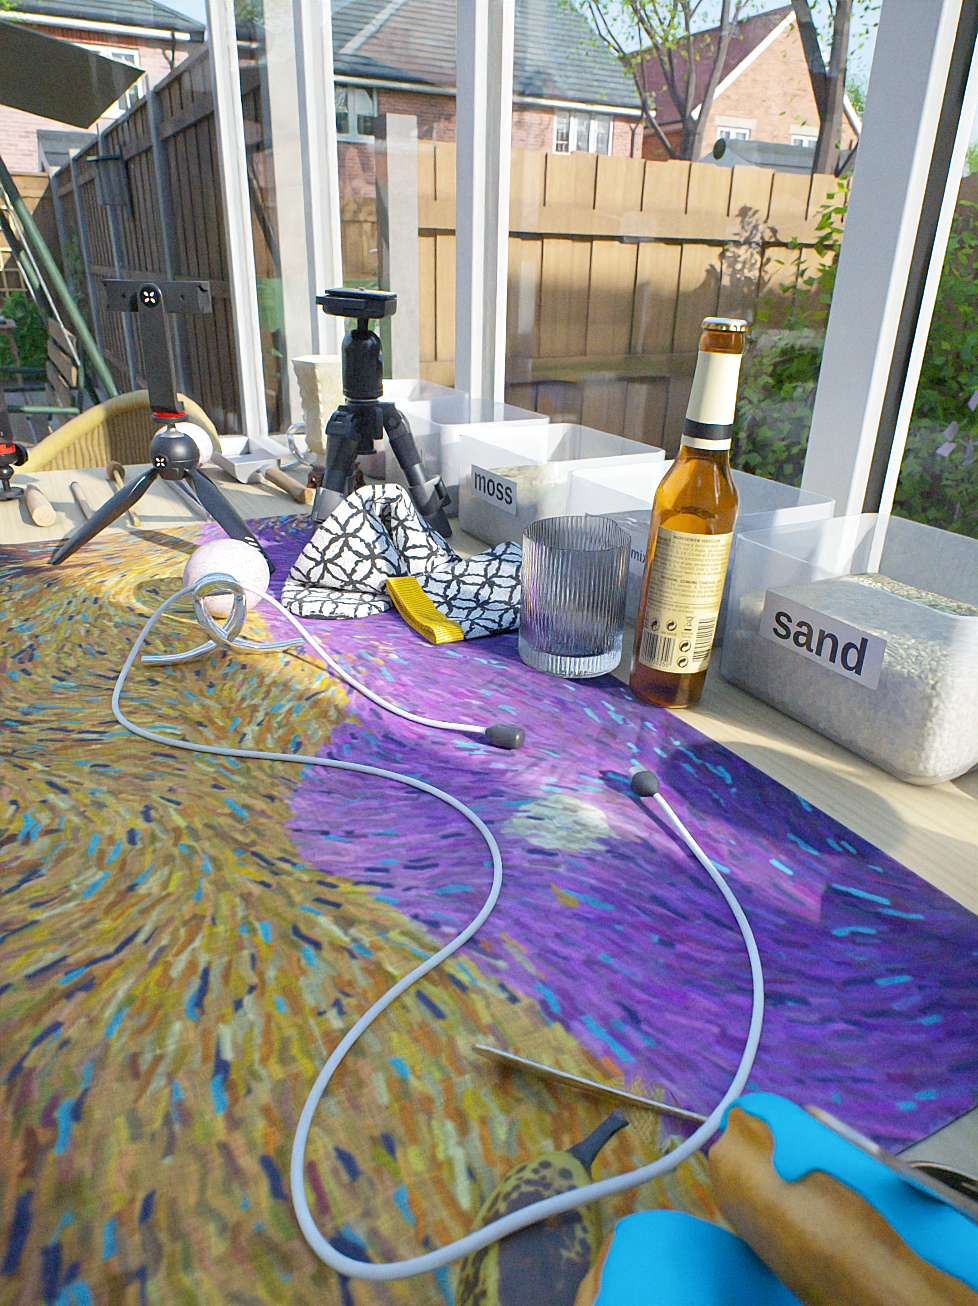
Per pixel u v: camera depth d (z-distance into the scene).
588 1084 0.288
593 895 0.393
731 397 0.493
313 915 0.377
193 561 0.650
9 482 0.988
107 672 0.591
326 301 0.765
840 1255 0.173
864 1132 0.288
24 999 0.327
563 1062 0.311
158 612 0.588
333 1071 0.303
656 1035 0.322
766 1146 0.196
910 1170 0.152
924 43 0.658
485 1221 0.232
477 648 0.640
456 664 0.614
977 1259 0.168
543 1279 0.212
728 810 0.457
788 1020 0.330
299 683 0.582
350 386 0.822
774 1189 0.188
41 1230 0.250
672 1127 0.285
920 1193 0.179
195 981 0.342
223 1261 0.247
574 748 0.511
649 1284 0.172
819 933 0.374
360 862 0.411
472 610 0.685
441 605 0.690
